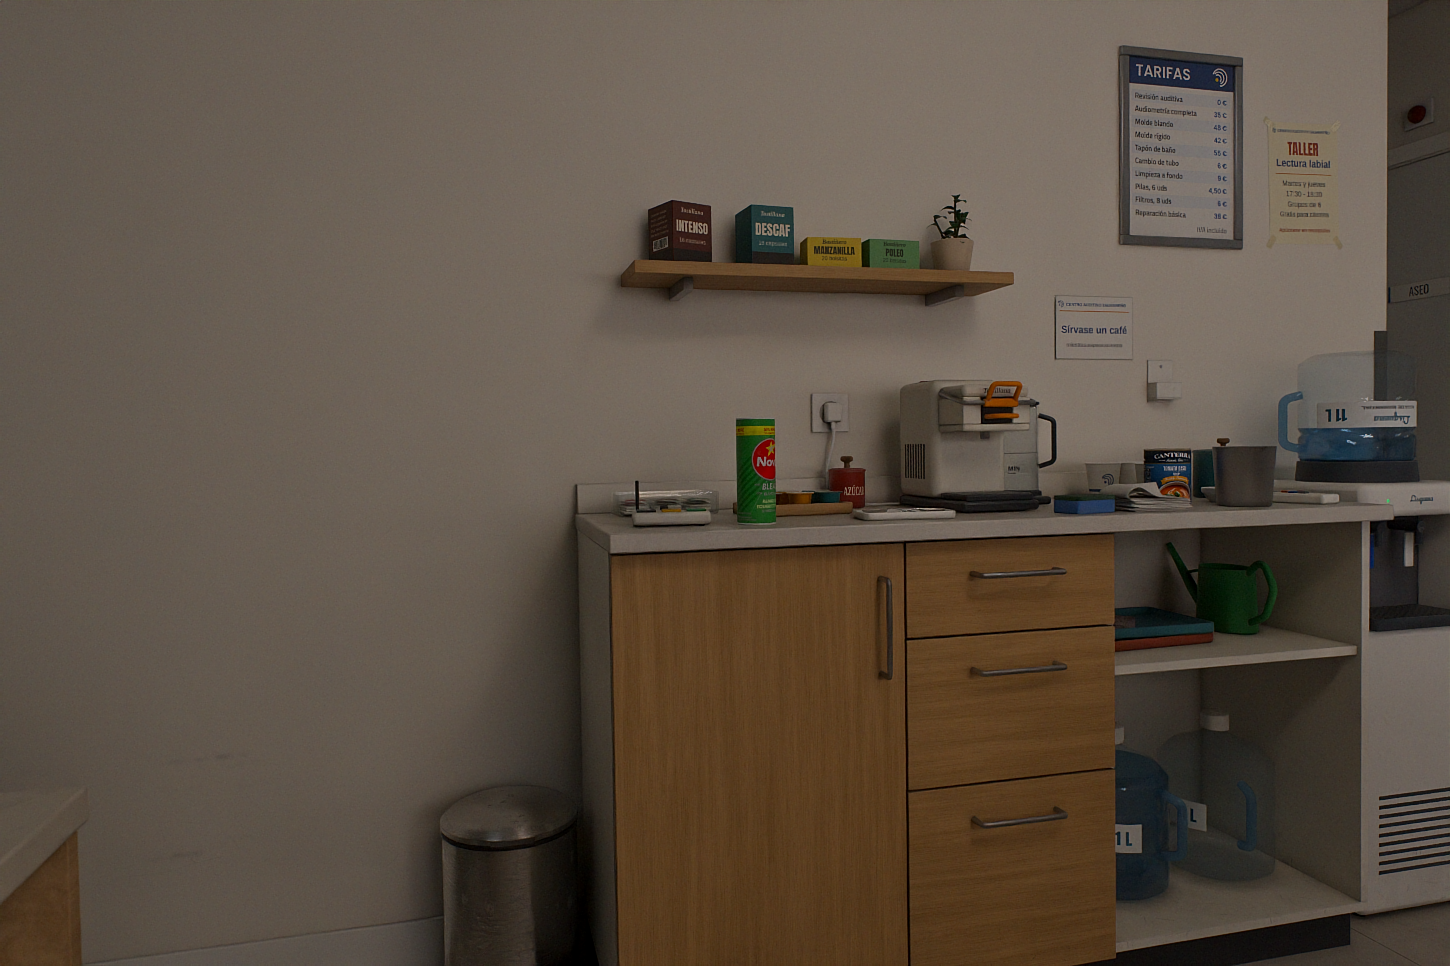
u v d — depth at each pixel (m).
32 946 0.811
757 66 2.058
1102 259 2.281
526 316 1.949
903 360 2.159
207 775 1.822
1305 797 2.057
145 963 1.792
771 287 2.028
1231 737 2.255
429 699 1.920
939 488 1.911
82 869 1.773
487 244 1.927
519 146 1.938
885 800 1.646
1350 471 2.135
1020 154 2.220
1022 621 1.704
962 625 1.674
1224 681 2.272
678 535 1.513
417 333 1.897
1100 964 1.831
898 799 1.652
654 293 2.014
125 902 1.792
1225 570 2.067
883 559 1.634
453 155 1.906
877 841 1.644
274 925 1.858
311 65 1.837
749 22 2.051
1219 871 2.081
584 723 1.922
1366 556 1.917
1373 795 2.062
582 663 1.932
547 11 1.945
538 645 1.971
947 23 2.166
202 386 1.803
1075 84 2.251
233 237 1.811
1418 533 2.136
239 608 1.829
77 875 0.835
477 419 1.930
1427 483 2.091
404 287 1.889
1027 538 1.702
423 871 1.925
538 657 1.972
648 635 1.536
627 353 2.002
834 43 2.100
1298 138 2.412
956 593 1.670
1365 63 2.460
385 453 1.888
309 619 1.860
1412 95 3.632
